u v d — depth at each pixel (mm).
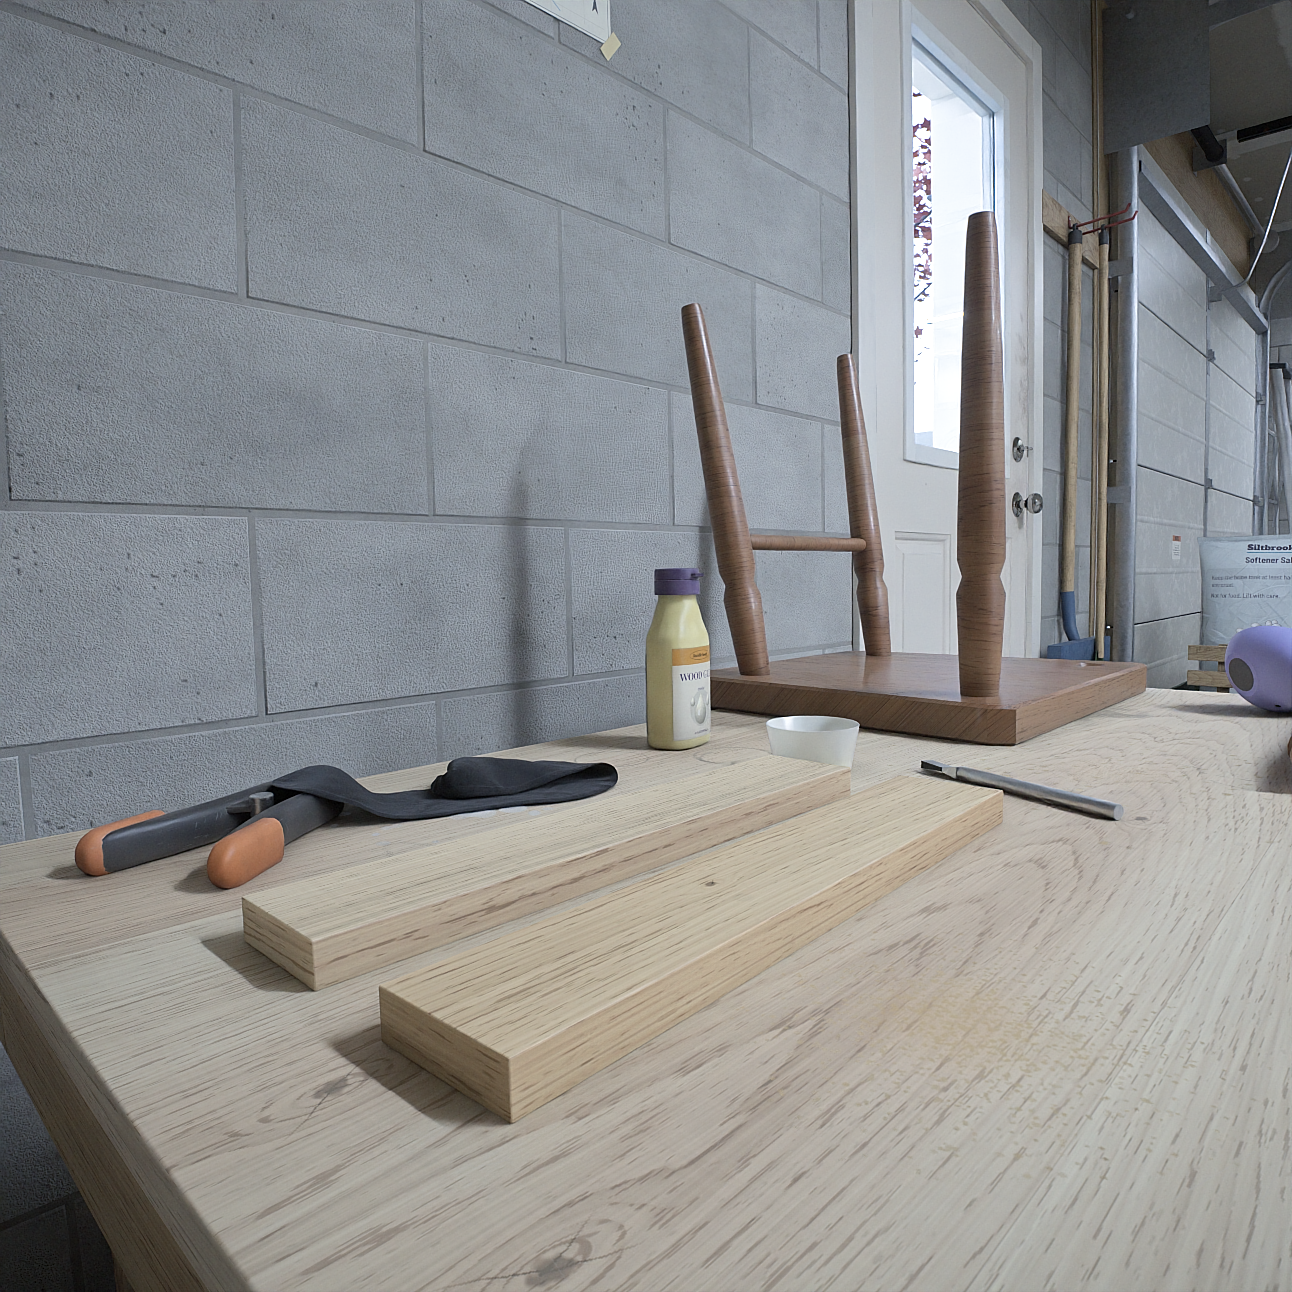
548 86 1072
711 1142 218
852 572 1644
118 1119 236
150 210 757
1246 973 299
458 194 986
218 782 824
